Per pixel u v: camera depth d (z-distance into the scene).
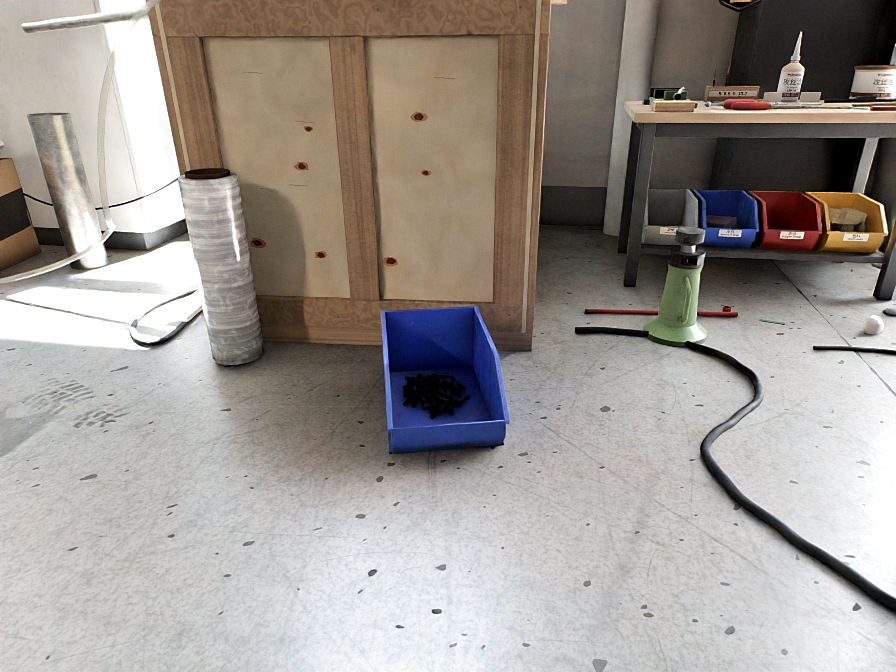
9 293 1.873
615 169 2.320
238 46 1.277
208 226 1.276
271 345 1.525
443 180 1.347
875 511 0.963
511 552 0.886
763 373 1.372
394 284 1.460
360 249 1.414
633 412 1.228
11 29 2.014
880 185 2.186
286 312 1.500
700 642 0.752
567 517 0.952
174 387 1.336
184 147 1.357
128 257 2.199
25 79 2.075
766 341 1.523
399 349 1.360
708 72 2.242
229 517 0.959
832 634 0.763
